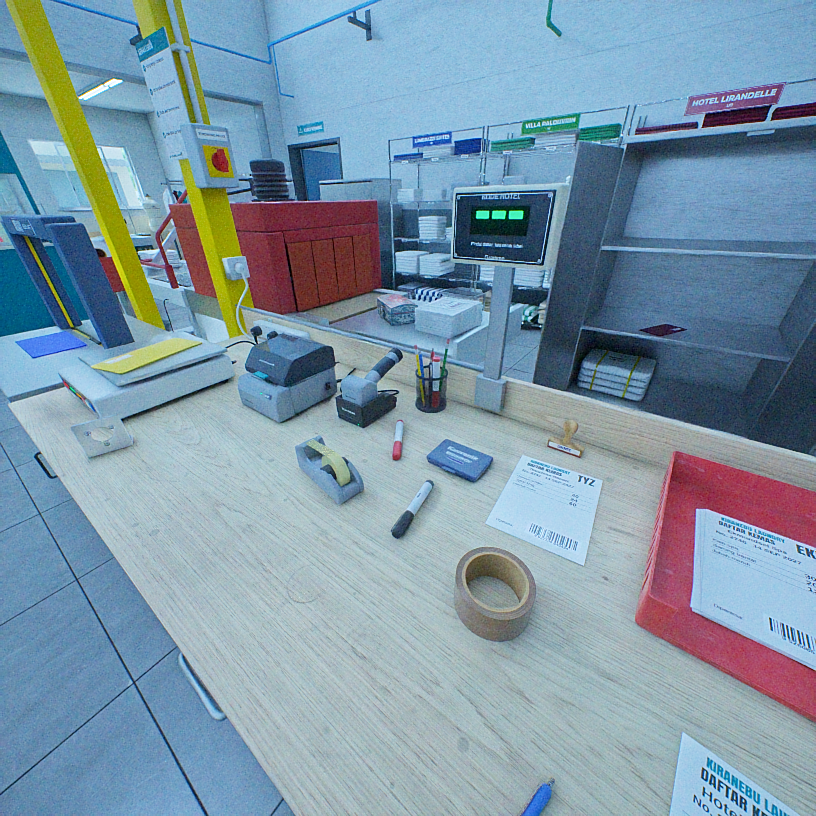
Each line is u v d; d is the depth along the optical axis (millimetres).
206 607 478
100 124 7215
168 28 1059
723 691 388
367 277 2007
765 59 2646
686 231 2100
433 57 3941
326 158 6223
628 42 3019
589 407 739
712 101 2477
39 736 1033
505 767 339
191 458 759
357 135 4887
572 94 3368
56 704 1098
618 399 2246
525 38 3408
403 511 618
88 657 1209
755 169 1847
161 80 1115
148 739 1021
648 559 504
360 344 1086
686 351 2339
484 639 437
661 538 555
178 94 1093
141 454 775
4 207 6605
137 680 1147
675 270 2203
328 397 983
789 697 379
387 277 4973
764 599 463
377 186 4344
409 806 319
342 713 377
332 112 4974
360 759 346
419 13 3851
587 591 487
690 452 660
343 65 4599
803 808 315
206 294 2017
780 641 420
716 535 550
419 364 857
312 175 6094
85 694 1118
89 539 1634
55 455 778
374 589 495
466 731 362
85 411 942
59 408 959
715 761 340
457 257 710
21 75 5368
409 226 4980
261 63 5118
